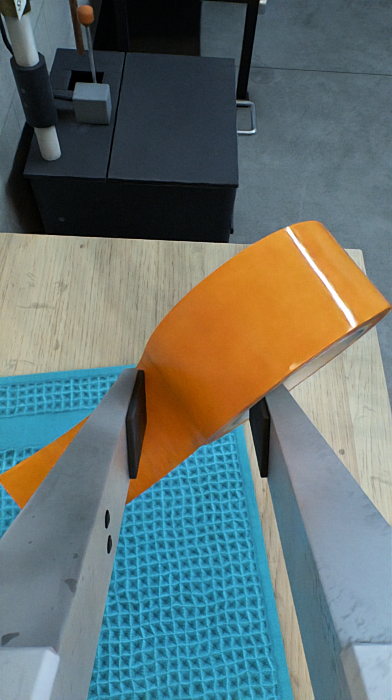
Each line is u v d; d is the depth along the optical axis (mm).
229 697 373
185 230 1201
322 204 1879
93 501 97
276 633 395
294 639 396
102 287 552
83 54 1160
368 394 504
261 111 2129
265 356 125
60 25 1536
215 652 386
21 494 172
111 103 1185
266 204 1864
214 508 439
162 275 564
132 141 1123
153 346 145
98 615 94
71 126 1138
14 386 485
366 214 1866
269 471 134
